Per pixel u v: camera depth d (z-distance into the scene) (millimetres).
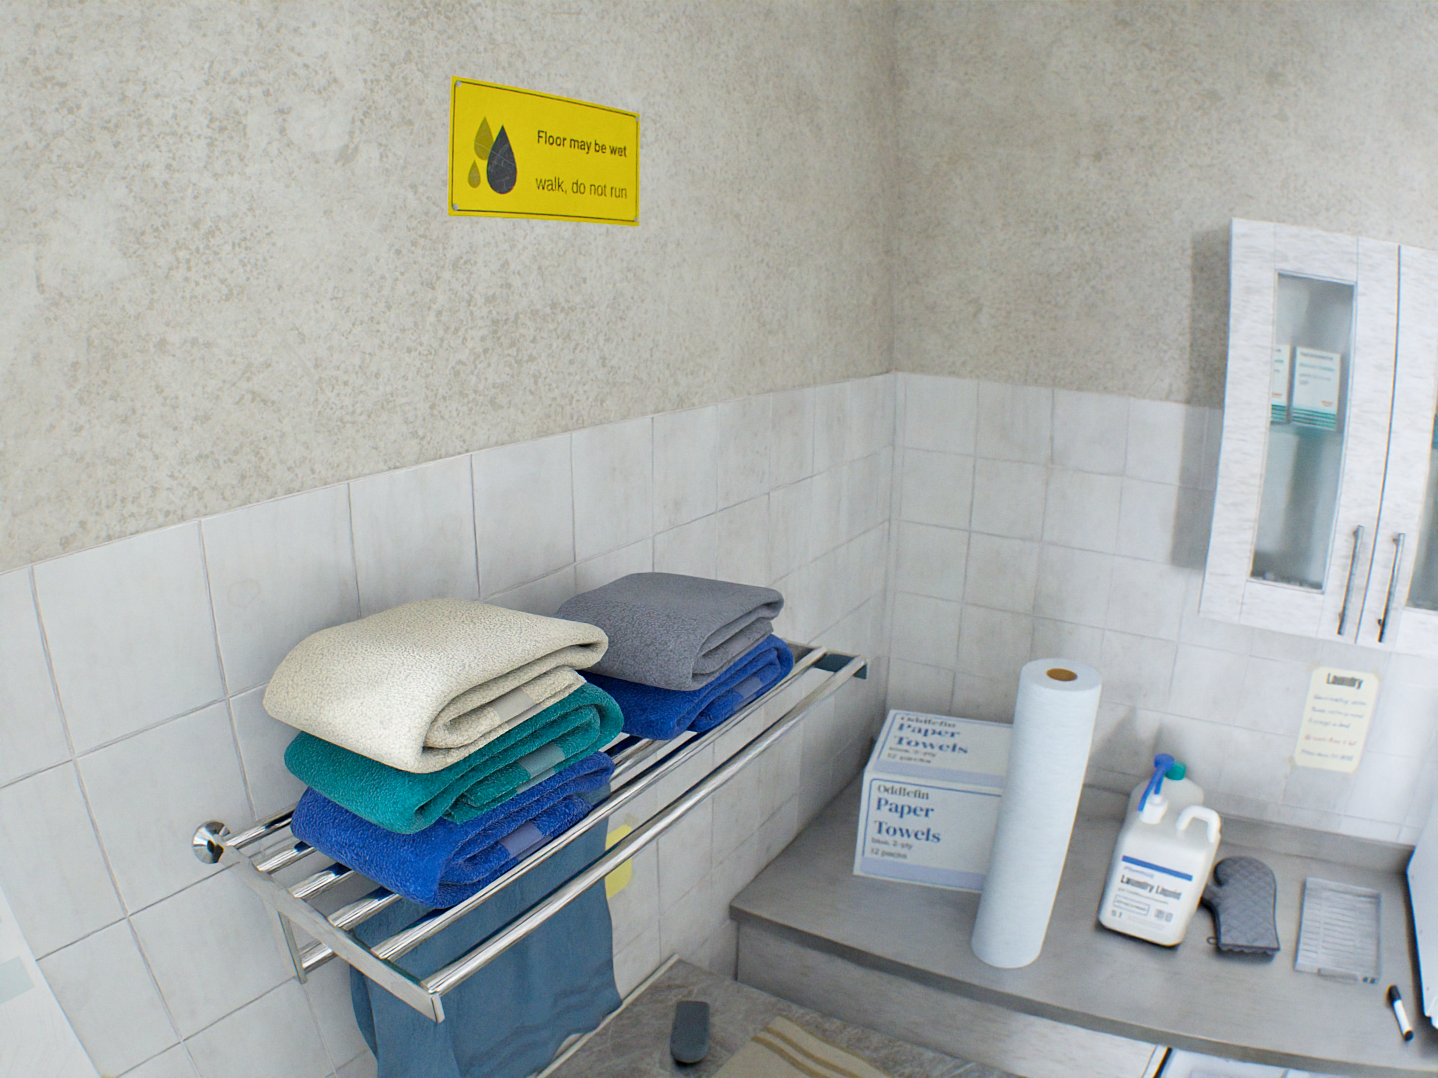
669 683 800
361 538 769
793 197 1340
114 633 571
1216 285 1399
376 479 774
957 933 1397
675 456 1167
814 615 1611
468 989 793
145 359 569
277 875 723
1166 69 1332
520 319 904
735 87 1158
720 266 1200
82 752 554
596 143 945
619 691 860
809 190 1381
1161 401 1506
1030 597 1731
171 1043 617
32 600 508
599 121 942
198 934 648
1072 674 1224
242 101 584
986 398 1690
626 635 830
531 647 642
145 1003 596
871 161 1568
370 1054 834
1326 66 1154
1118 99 1401
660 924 1325
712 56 1100
